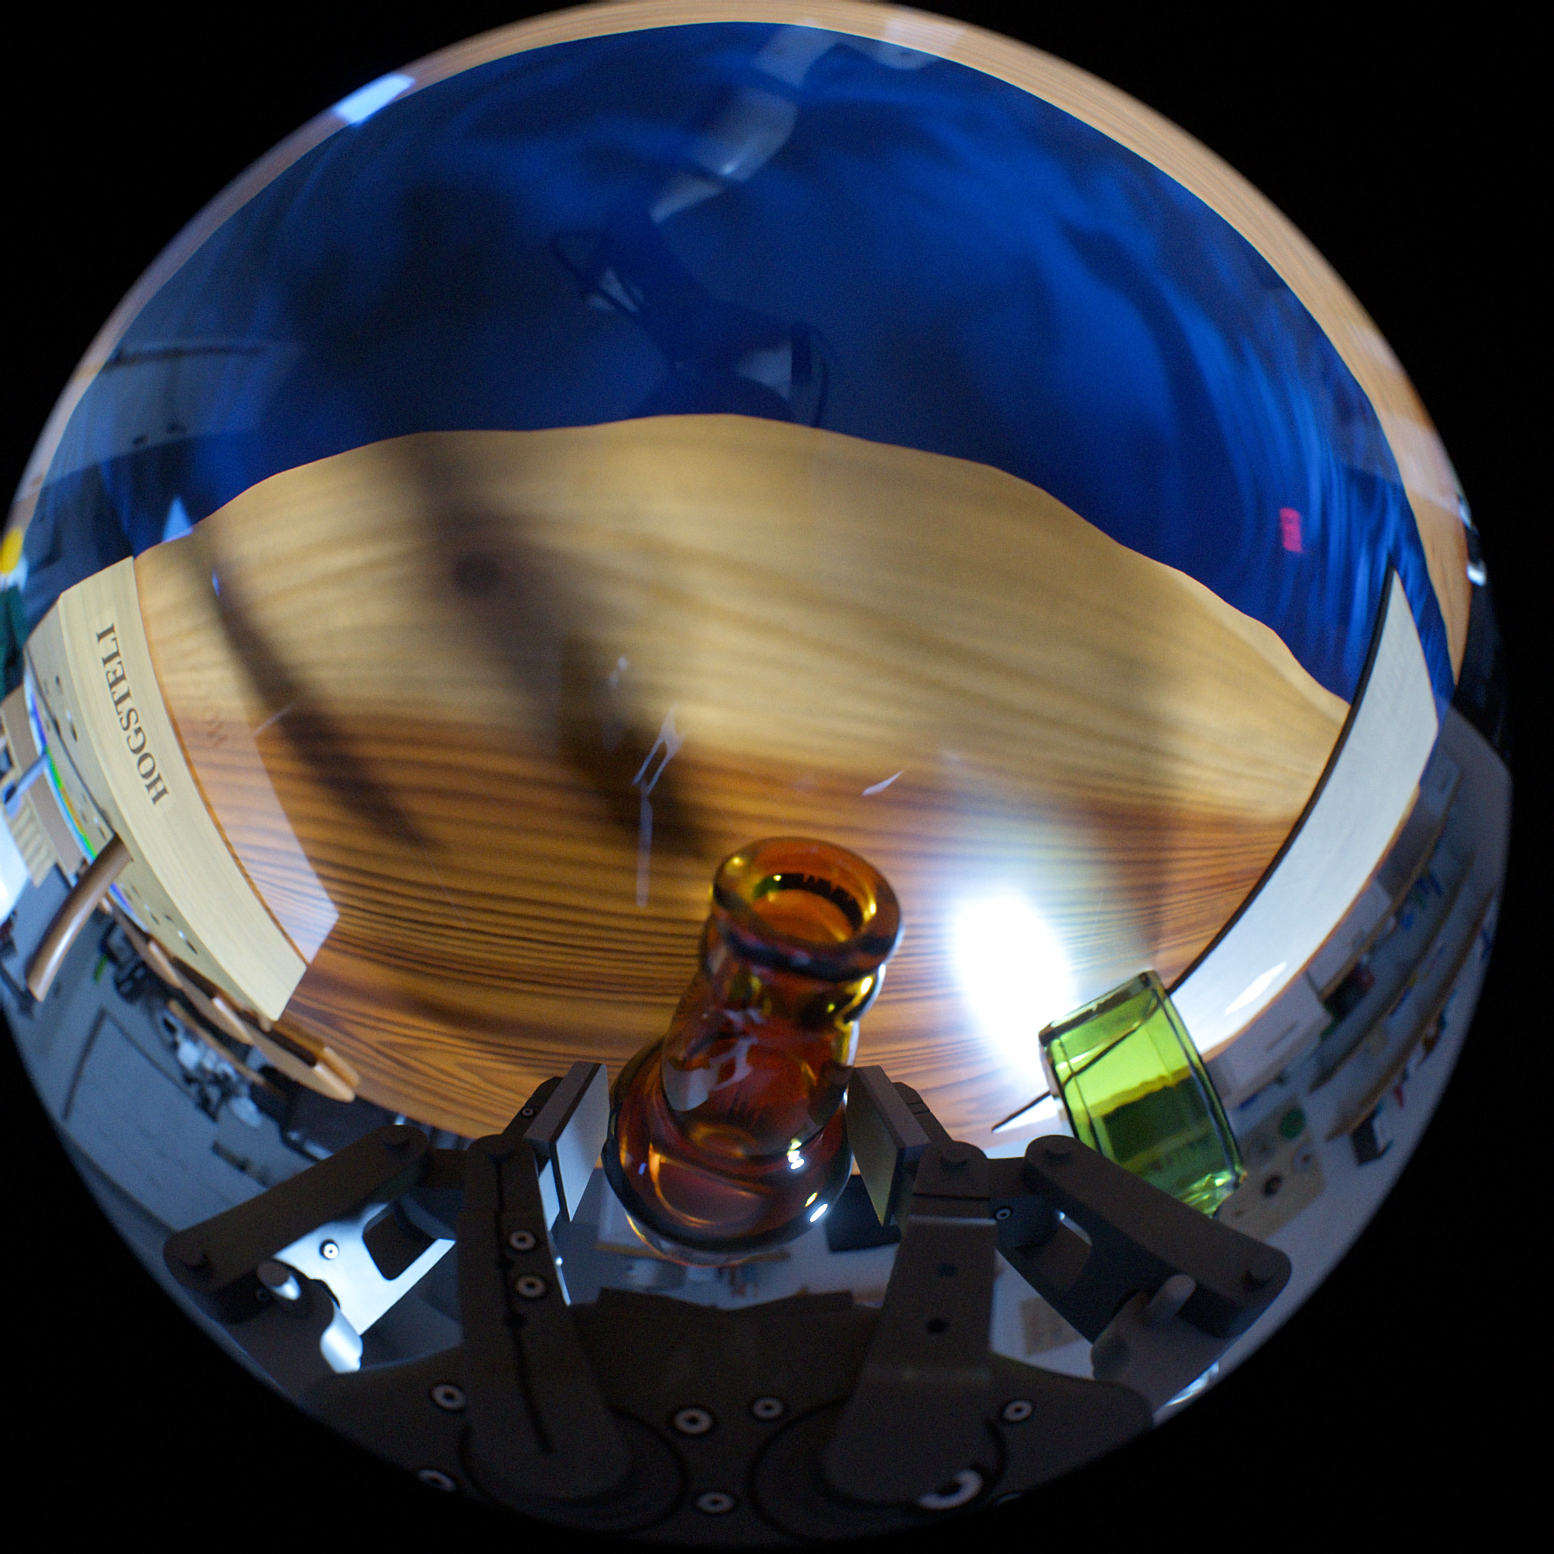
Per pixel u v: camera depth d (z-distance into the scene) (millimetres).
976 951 117
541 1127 65
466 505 57
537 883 100
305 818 92
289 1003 178
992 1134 290
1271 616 59
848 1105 95
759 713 77
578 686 74
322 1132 1018
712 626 69
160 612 54
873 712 77
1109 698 74
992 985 129
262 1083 1010
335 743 79
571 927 109
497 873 99
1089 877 102
